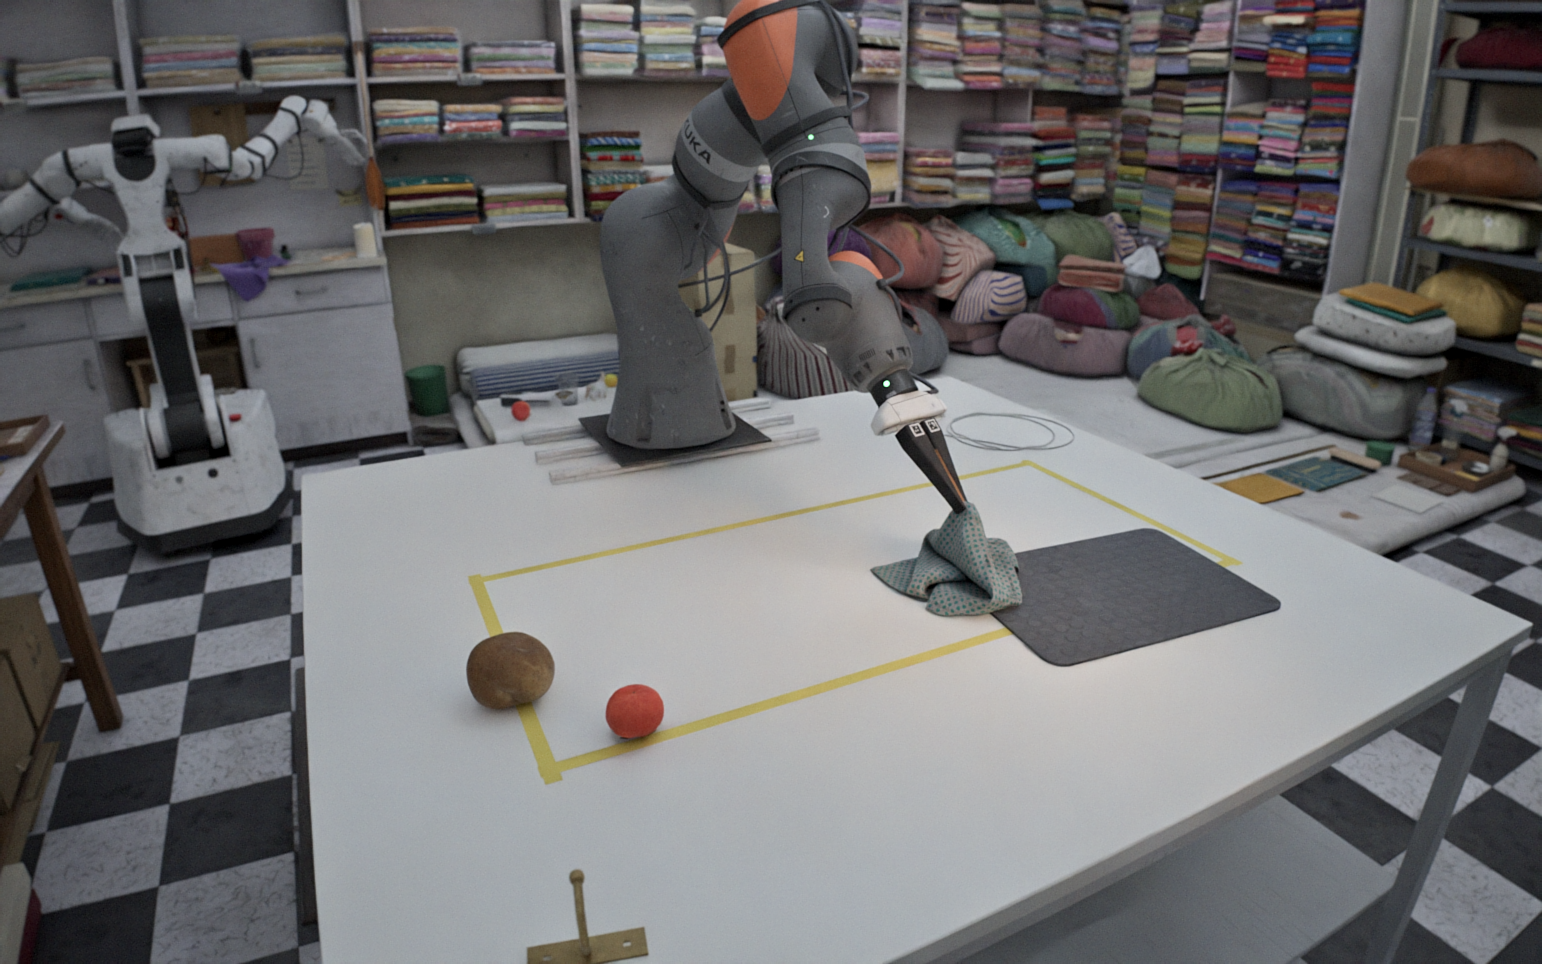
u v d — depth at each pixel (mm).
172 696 2106
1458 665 1023
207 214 3502
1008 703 971
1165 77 4981
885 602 1170
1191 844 1407
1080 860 762
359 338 3507
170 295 2720
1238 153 4325
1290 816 1457
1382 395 3490
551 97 3974
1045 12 4638
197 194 3460
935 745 906
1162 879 1341
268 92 3461
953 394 2032
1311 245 4068
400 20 3599
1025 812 818
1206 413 3707
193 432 2715
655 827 799
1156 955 1211
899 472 1591
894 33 4275
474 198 3736
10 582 2604
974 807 824
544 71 3683
